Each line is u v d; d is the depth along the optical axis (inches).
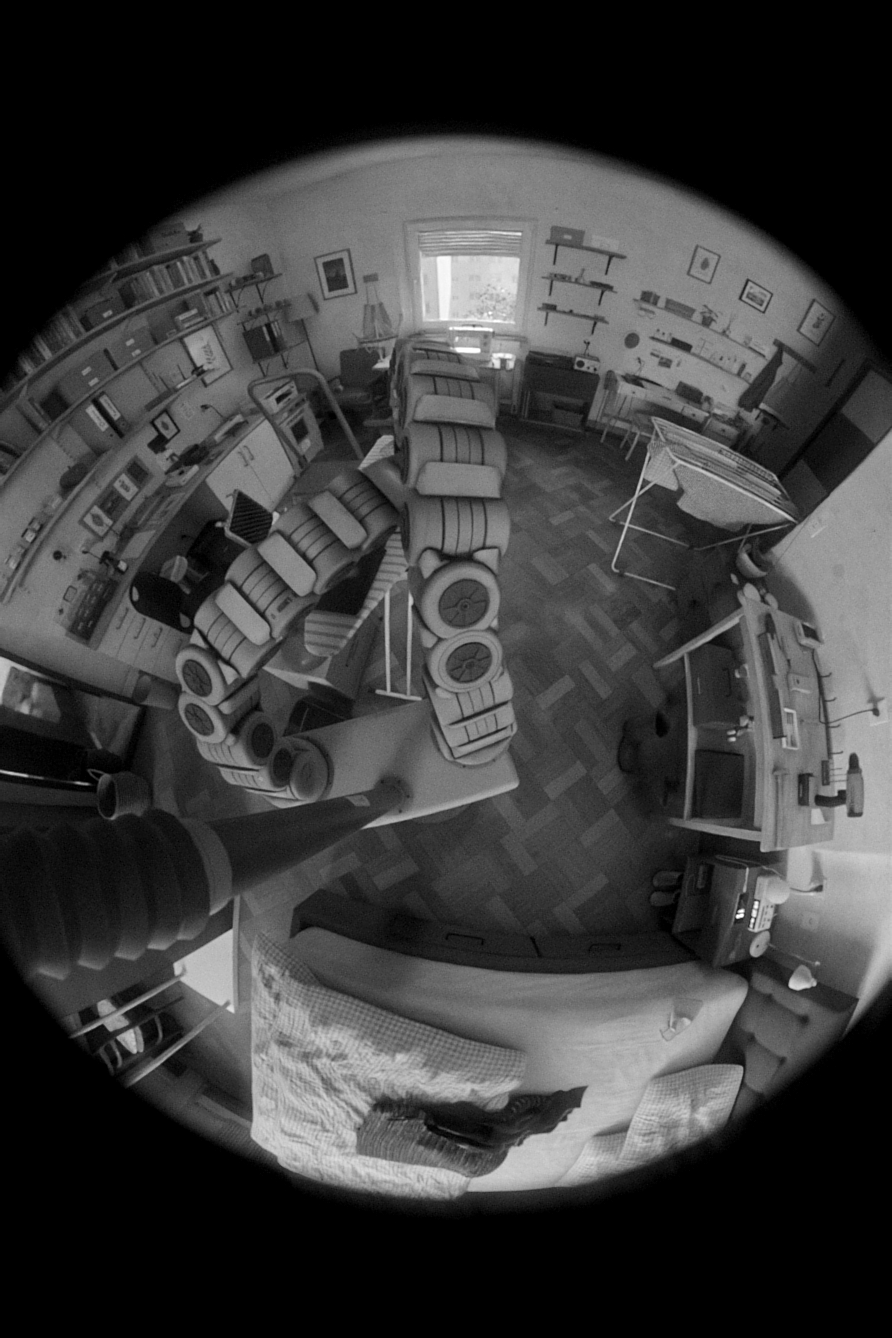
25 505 18.78
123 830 2.74
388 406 110.88
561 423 95.38
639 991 24.71
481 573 11.34
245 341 53.25
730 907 26.53
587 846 49.75
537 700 60.53
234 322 44.94
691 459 39.46
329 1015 18.89
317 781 21.74
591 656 63.69
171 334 28.54
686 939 32.32
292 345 64.52
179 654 11.37
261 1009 20.06
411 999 23.99
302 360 82.11
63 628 35.85
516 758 56.57
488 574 11.48
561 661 63.40
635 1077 14.72
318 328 71.93
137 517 45.60
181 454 55.54
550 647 64.59
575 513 79.95
